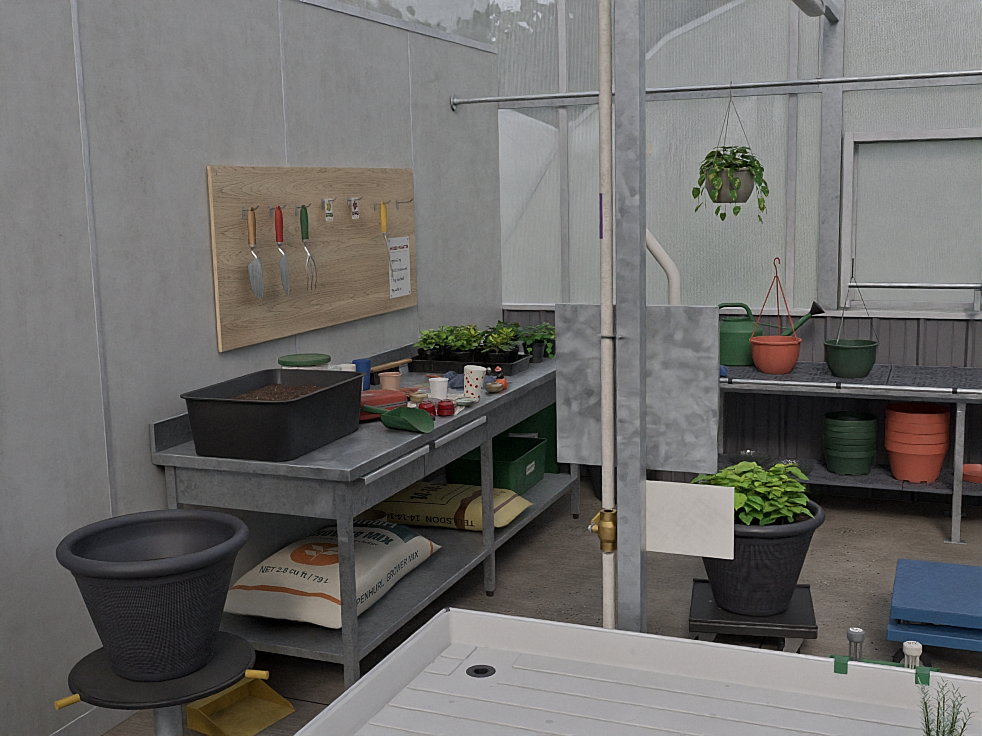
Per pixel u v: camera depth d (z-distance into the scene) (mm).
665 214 6155
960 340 5648
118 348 3528
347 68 4787
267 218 4233
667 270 2237
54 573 3309
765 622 3889
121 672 2973
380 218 5005
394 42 5177
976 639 3593
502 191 6499
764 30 5810
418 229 5484
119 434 3547
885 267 5830
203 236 3908
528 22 6285
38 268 3206
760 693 2065
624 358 2225
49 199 3235
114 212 3488
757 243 5989
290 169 4367
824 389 5225
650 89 5393
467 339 5157
